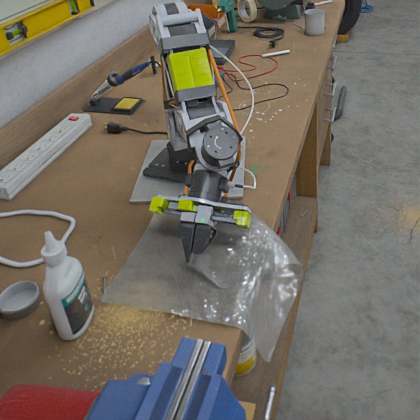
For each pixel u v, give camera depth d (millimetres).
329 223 2158
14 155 1098
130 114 1286
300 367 1555
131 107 1306
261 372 1341
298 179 1995
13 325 708
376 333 1653
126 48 1555
